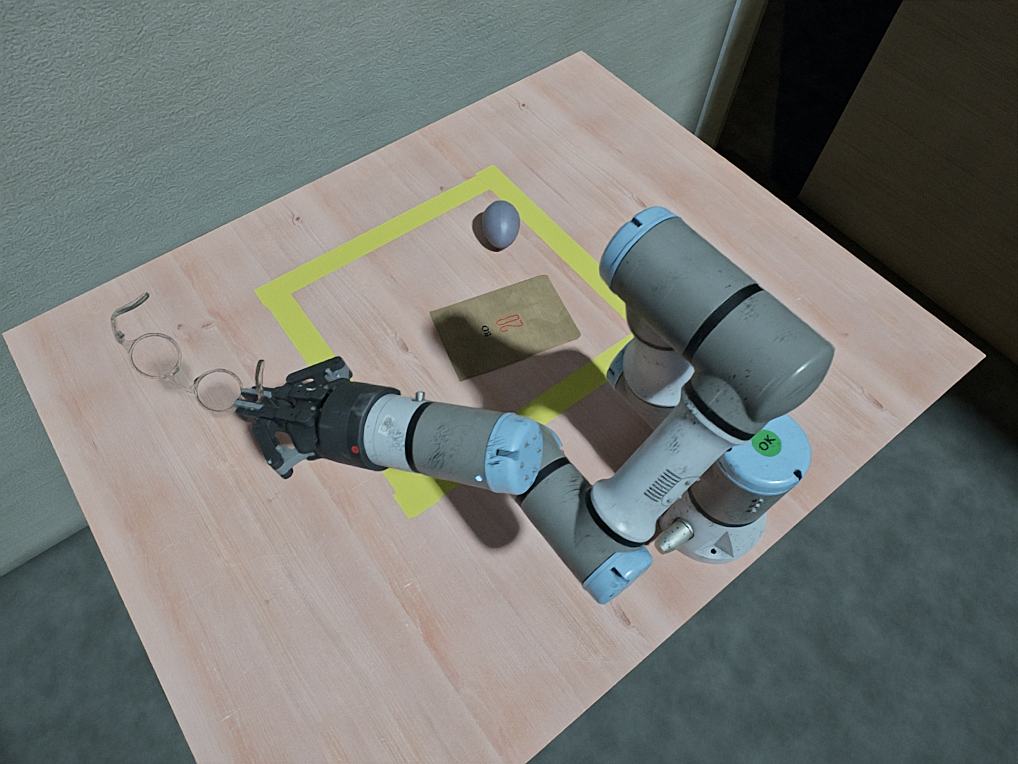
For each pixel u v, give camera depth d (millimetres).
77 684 1471
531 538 797
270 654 732
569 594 764
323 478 836
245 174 1201
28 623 1536
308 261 1013
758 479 616
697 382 475
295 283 991
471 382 905
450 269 1005
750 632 1524
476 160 1123
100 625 1533
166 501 821
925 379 907
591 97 1205
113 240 1136
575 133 1157
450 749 686
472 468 505
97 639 1518
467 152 1133
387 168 1114
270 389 641
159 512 814
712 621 1536
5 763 1395
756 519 709
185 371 915
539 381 906
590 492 546
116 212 1103
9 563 1575
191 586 769
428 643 737
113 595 1567
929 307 1986
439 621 749
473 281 993
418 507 816
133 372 914
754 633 1523
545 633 743
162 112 1030
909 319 957
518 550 790
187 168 1123
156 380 908
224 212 1233
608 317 960
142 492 827
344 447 553
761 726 1428
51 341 940
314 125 1216
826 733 1421
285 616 752
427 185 1094
